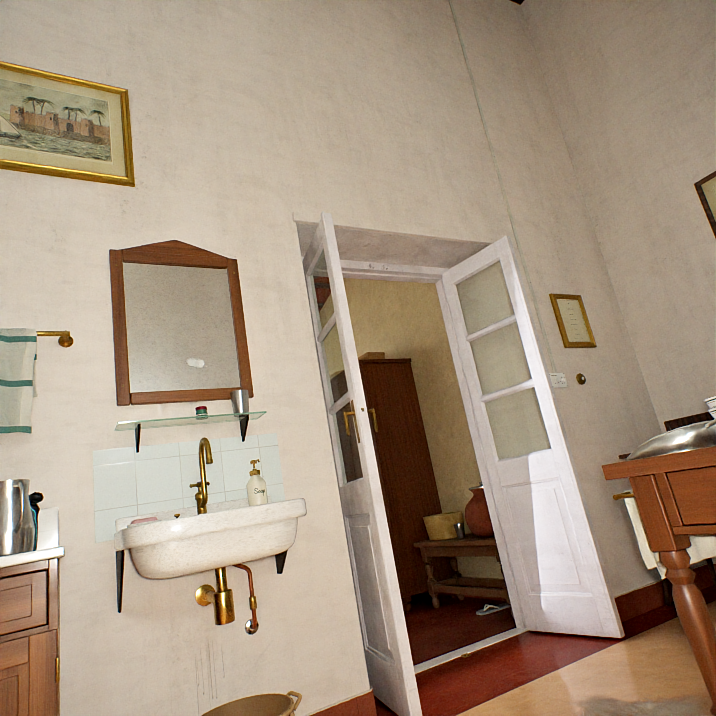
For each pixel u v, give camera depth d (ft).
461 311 10.336
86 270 6.500
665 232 10.662
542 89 13.028
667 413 10.686
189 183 7.567
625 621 8.609
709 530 3.213
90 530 5.638
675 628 7.876
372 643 7.170
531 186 11.489
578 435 9.622
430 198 9.852
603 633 7.922
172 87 7.969
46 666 3.957
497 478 9.477
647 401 10.905
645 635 7.791
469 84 11.644
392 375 13.985
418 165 9.995
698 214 10.118
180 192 7.453
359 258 9.788
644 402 10.848
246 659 5.929
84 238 6.616
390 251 9.734
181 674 5.602
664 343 10.712
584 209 12.166
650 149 10.909
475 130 11.200
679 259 10.432
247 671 5.896
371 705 6.358
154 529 4.692
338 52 9.973
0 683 3.821
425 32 11.499
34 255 6.279
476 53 12.173
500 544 9.556
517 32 13.353
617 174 11.549
